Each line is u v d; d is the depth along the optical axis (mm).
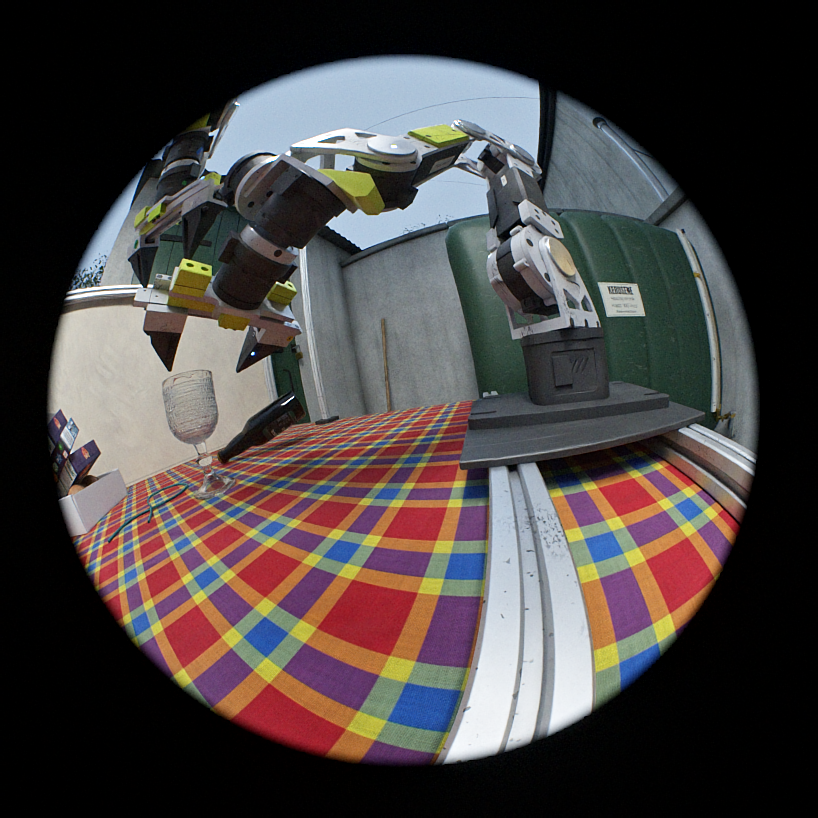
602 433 106
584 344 143
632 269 366
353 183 90
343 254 1573
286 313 197
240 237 98
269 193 96
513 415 169
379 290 1481
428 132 91
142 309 271
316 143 70
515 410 182
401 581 85
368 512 155
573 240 447
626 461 112
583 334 140
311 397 1191
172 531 111
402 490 181
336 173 85
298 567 97
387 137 80
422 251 1301
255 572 88
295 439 505
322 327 1319
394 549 110
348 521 145
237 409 664
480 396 759
